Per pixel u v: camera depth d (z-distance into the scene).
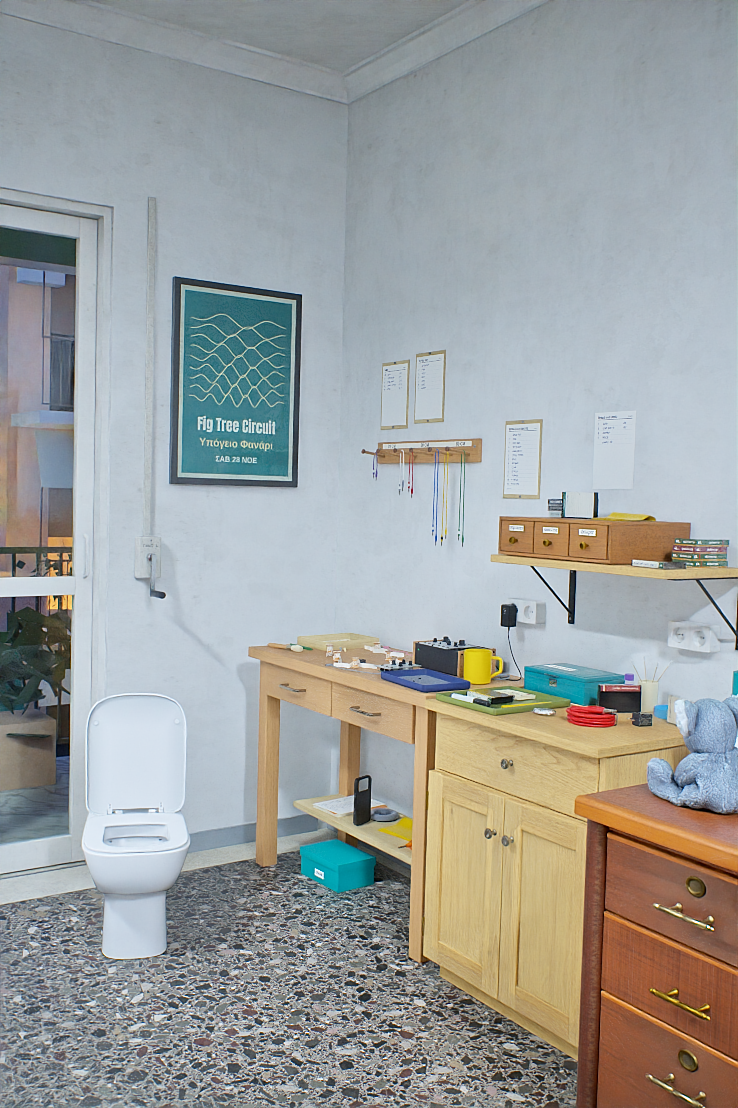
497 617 3.397
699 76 2.745
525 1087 2.398
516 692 2.945
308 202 4.001
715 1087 1.765
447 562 3.601
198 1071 2.426
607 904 1.956
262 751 3.752
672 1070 1.837
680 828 1.801
